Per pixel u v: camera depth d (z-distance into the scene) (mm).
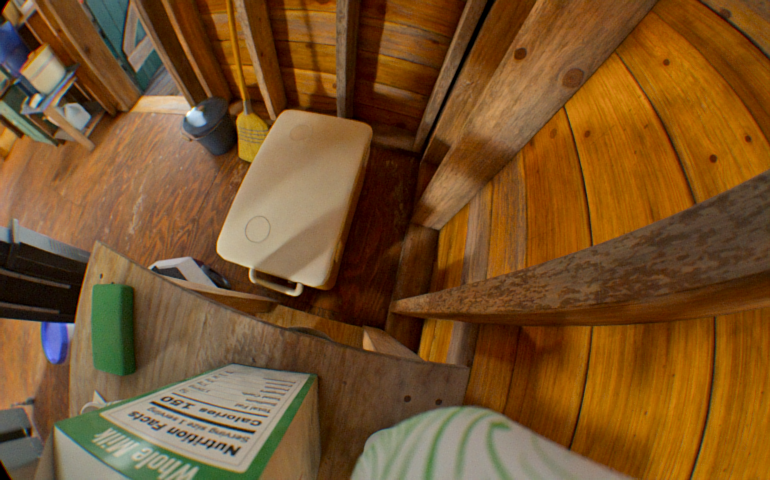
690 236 60
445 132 973
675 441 69
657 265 77
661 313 99
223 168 1059
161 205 932
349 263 1038
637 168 198
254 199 657
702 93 92
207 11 586
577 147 319
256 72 823
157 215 912
